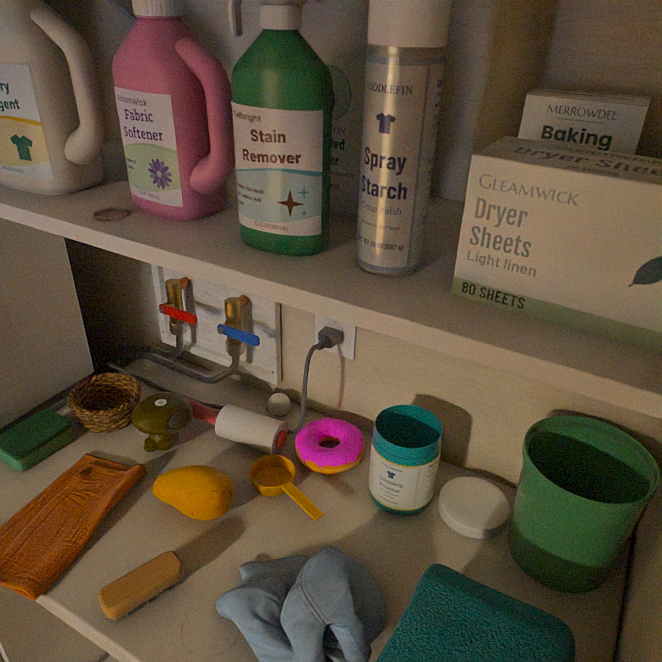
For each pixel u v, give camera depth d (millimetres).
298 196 508
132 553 727
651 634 509
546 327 439
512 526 728
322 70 467
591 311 425
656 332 407
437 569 619
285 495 815
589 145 512
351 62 551
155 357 1040
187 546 738
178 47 538
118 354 1080
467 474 859
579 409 734
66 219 607
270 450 859
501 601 581
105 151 847
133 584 652
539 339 424
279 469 853
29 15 596
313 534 759
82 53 602
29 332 900
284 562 719
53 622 1071
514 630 545
